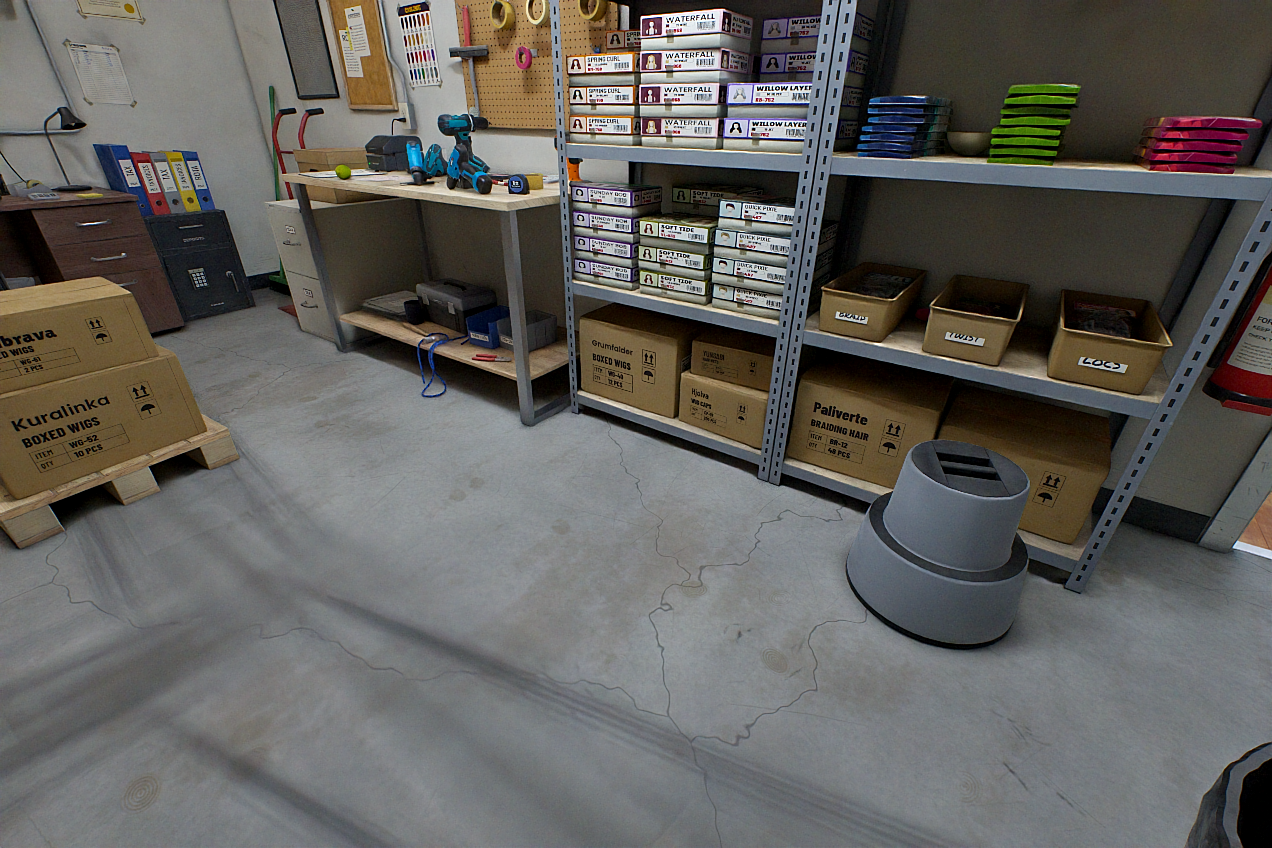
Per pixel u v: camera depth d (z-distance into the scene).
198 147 3.555
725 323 1.830
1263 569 1.627
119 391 1.750
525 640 1.373
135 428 1.810
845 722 1.197
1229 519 1.645
